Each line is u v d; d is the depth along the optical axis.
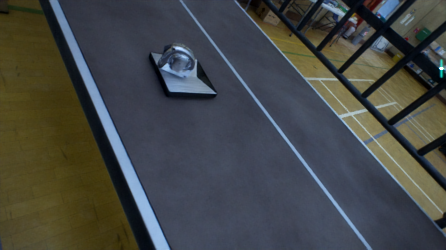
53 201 1.055
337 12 4.926
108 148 0.474
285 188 0.636
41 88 1.363
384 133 3.948
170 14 0.930
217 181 0.536
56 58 1.547
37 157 1.132
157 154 0.501
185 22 0.952
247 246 0.473
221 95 0.758
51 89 1.391
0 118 1.157
